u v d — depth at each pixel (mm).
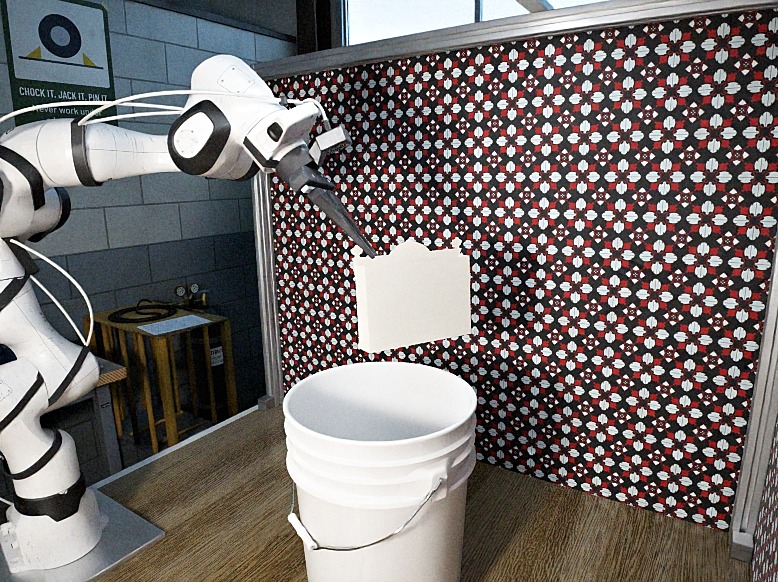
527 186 1090
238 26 2908
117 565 933
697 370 977
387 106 1236
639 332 1023
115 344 2407
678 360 993
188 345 2406
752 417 905
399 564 725
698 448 1002
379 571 725
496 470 1248
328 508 720
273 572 927
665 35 899
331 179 1371
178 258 2777
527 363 1168
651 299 999
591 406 1106
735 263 909
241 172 836
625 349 1044
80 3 2205
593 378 1092
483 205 1153
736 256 907
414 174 1232
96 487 1193
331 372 921
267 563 950
